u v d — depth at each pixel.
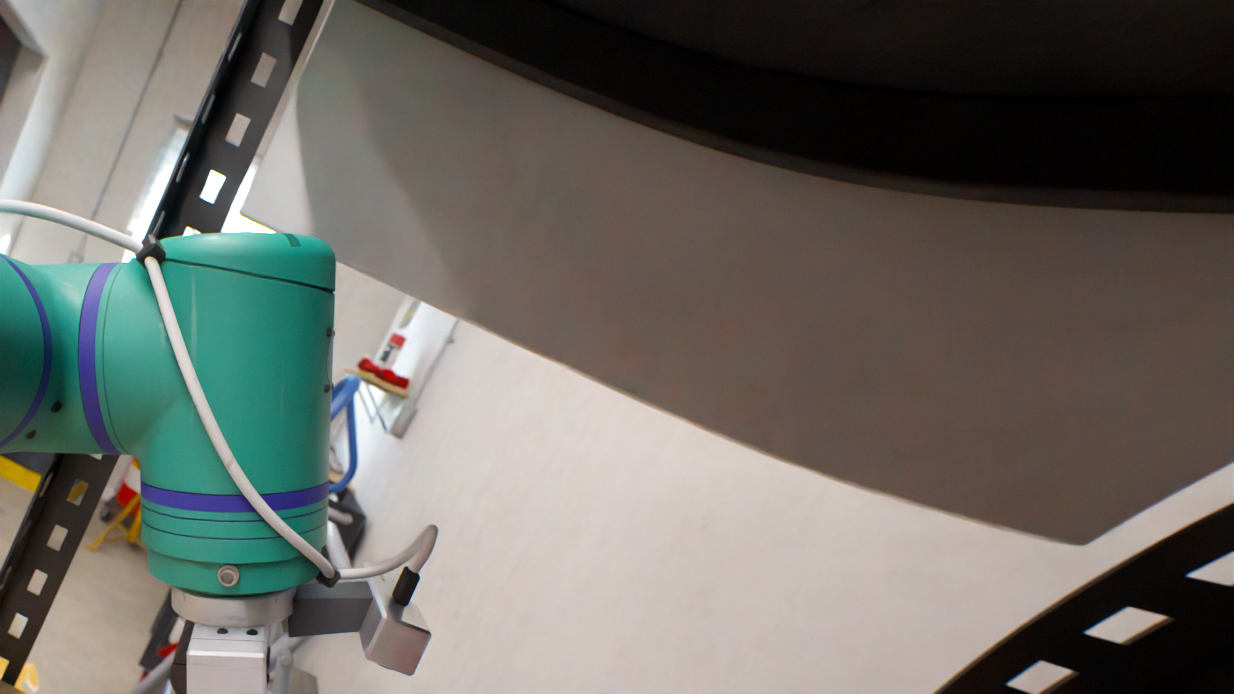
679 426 0.999
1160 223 0.480
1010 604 0.589
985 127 0.455
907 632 0.621
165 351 0.356
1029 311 0.488
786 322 0.496
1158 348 0.489
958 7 0.409
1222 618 0.501
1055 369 0.492
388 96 0.498
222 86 0.496
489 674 1.177
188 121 4.289
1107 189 0.458
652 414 1.078
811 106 0.457
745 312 0.497
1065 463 0.499
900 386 0.497
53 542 3.641
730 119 0.460
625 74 0.461
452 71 0.492
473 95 0.493
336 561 1.083
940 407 0.498
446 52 0.491
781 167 0.472
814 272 0.491
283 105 4.251
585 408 1.297
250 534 0.366
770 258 0.491
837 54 0.439
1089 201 0.463
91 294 0.371
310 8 0.488
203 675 0.367
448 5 0.465
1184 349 0.488
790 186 0.484
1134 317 0.487
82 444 0.398
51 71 4.000
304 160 0.511
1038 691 0.558
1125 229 0.481
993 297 0.488
